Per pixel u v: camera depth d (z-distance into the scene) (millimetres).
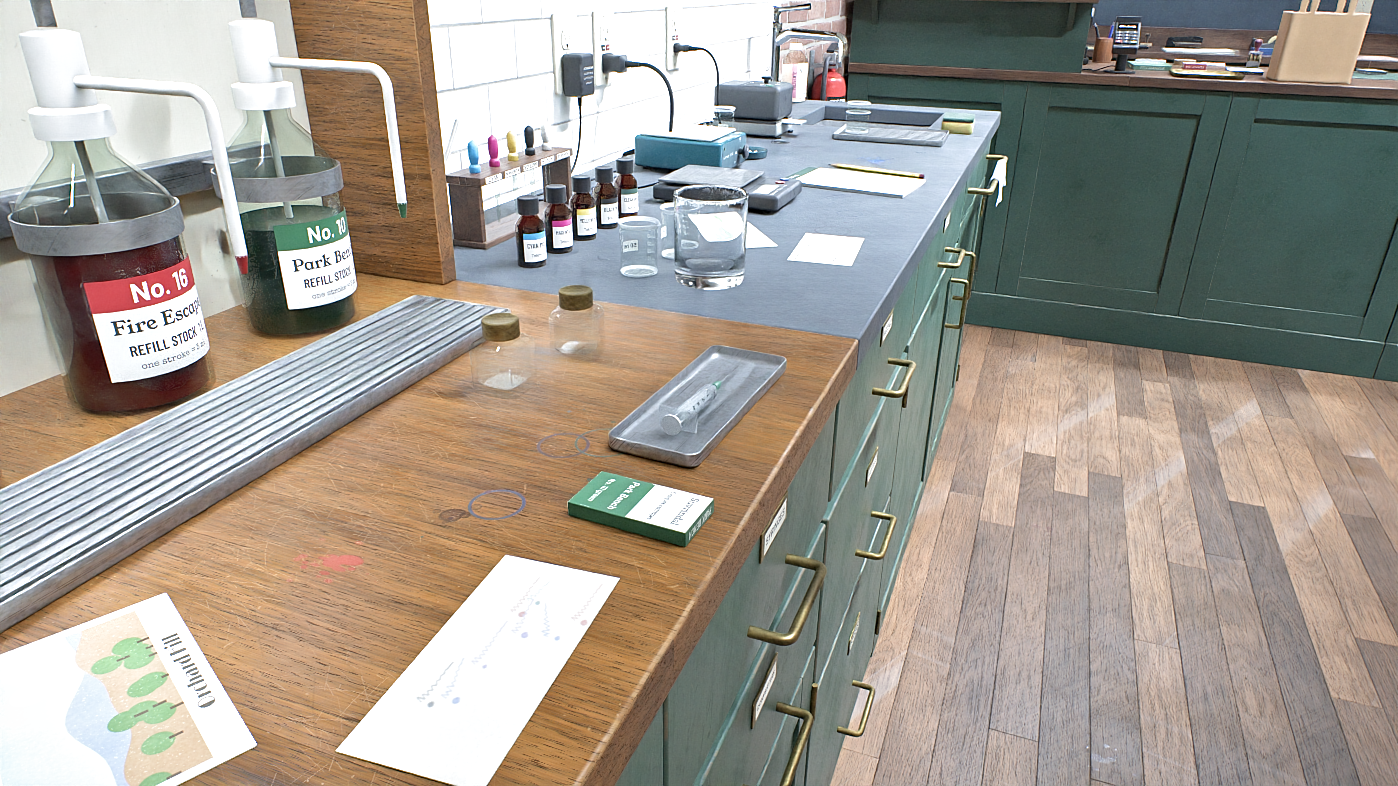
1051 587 1960
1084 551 2085
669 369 759
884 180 1447
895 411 1317
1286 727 1601
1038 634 1820
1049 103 3053
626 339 820
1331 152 2825
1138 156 3024
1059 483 2365
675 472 603
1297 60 2792
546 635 451
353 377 697
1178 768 1514
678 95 1820
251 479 581
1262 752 1549
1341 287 2958
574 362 770
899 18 3115
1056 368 3062
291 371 706
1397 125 2732
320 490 576
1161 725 1601
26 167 684
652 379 740
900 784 1477
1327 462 2488
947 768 1508
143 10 750
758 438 649
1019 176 3177
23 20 665
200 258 840
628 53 1584
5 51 658
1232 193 2960
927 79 3163
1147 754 1541
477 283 966
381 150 914
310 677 424
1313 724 1609
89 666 428
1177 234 3066
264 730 394
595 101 1500
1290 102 2807
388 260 966
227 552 514
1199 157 2954
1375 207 2839
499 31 1218
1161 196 3046
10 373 698
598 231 1160
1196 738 1575
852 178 1457
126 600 474
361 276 977
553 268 1013
